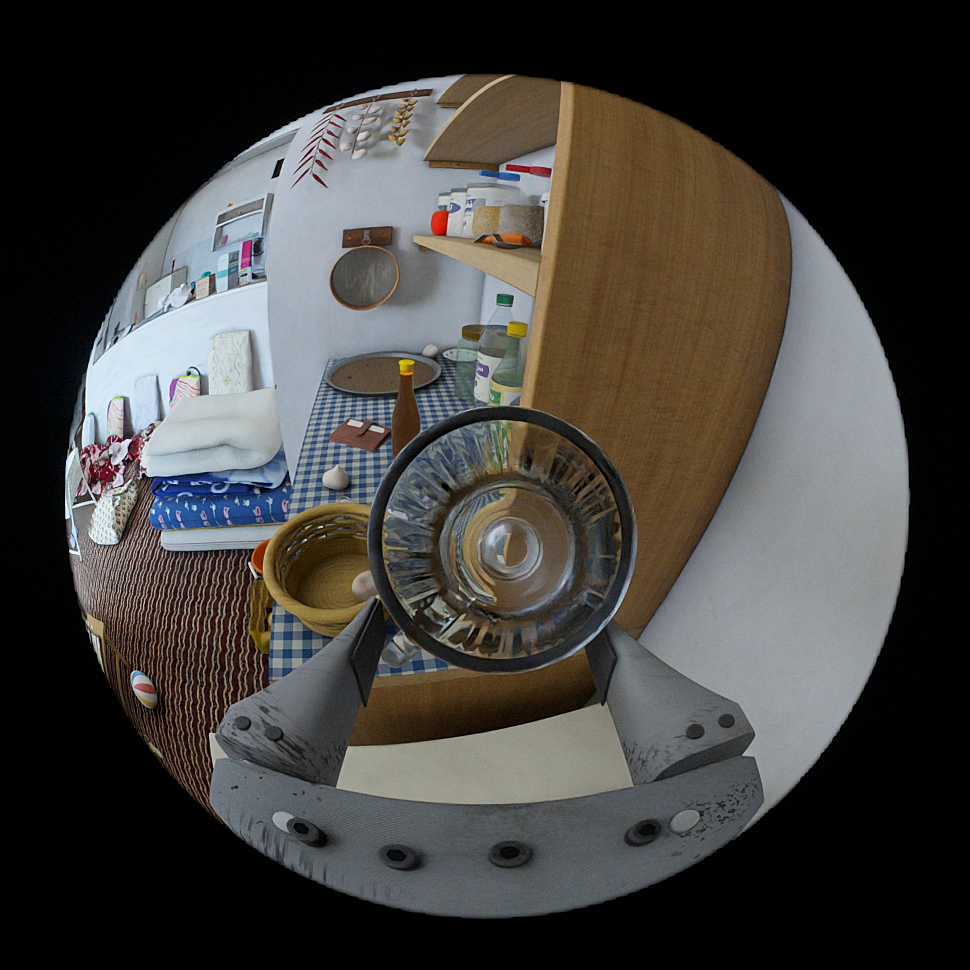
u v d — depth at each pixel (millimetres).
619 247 168
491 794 344
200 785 616
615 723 89
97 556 1238
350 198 770
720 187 137
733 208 148
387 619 438
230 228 2963
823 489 210
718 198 144
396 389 907
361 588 431
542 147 524
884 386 110
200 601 1328
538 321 196
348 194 759
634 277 181
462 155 673
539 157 564
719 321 208
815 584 216
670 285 187
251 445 1343
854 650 147
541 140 467
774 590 265
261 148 1802
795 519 243
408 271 972
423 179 787
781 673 239
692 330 210
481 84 365
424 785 346
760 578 284
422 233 905
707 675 344
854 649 148
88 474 1552
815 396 206
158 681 931
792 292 195
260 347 2399
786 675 232
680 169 131
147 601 1215
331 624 376
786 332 221
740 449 294
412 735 535
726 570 329
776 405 253
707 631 352
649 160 128
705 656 351
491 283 982
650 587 395
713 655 339
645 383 229
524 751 393
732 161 108
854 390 158
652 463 275
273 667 358
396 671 386
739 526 312
